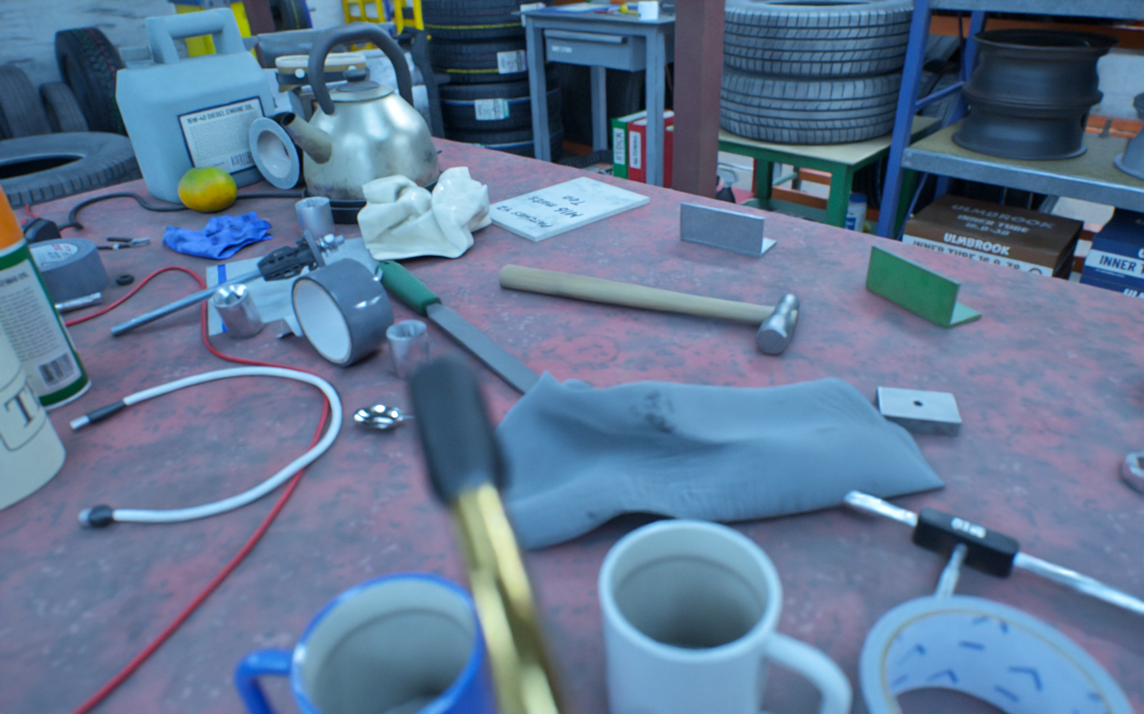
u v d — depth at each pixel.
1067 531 0.479
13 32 4.938
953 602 0.365
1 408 0.524
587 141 4.117
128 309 0.828
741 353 0.690
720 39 2.057
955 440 0.566
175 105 1.085
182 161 1.117
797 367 0.665
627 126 3.029
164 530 0.515
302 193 1.092
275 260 0.816
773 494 0.484
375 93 1.016
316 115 1.026
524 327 0.752
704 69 2.050
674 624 0.403
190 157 1.123
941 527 0.456
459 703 0.295
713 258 0.882
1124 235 1.929
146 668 0.418
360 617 0.345
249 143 1.185
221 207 1.100
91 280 0.858
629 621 0.384
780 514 0.493
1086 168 1.940
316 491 0.545
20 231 0.610
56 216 1.126
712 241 0.907
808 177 3.594
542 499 0.489
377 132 1.002
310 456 0.567
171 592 0.466
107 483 0.562
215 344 0.748
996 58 2.000
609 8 3.040
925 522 0.461
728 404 0.573
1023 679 0.359
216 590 0.466
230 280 0.806
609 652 0.340
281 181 1.188
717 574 0.376
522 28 3.193
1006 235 2.148
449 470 0.173
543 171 1.215
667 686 0.313
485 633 0.147
